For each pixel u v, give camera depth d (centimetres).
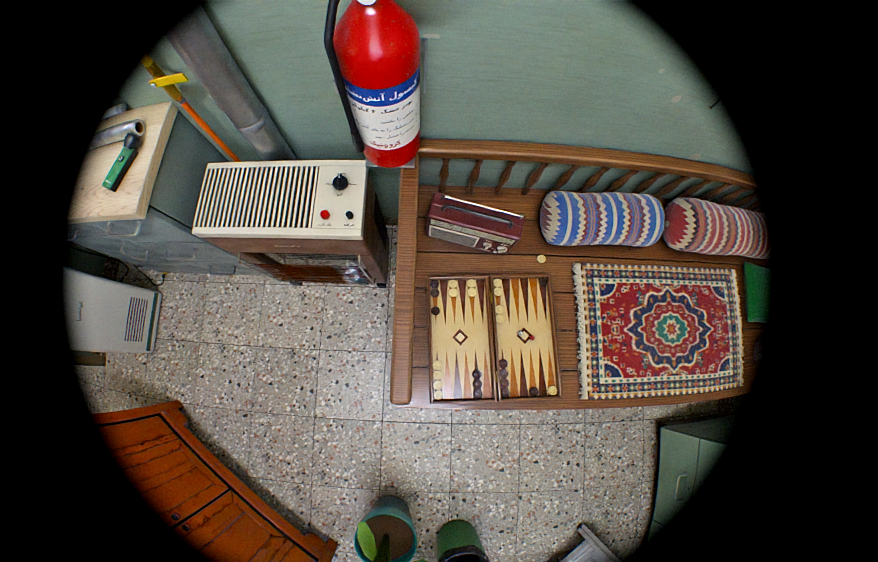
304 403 132.6
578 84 62.7
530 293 99.2
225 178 79.8
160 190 68.6
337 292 143.1
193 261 112.1
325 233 75.2
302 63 60.2
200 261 112.0
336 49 44.7
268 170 79.7
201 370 135.7
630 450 126.4
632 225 90.5
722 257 102.0
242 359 136.8
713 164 81.9
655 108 66.2
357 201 77.0
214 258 106.7
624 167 83.8
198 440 119.3
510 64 59.4
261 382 134.6
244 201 78.7
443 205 85.8
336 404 132.5
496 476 125.5
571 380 93.9
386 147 64.6
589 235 91.8
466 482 125.1
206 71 51.2
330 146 89.7
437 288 99.9
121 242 87.3
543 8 46.4
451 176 104.7
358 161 79.4
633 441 127.2
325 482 125.4
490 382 93.5
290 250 89.2
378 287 141.0
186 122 74.9
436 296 98.6
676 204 94.5
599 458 126.1
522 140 84.0
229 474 114.9
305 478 125.7
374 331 139.2
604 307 98.1
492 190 107.8
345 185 76.9
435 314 97.4
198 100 68.8
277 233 75.4
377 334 138.9
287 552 98.3
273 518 109.2
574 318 98.0
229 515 96.6
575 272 100.7
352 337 138.7
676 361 93.9
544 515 121.3
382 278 125.7
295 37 53.8
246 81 60.7
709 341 95.0
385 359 136.8
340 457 127.7
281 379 134.9
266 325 140.1
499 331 96.8
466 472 126.0
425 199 107.3
